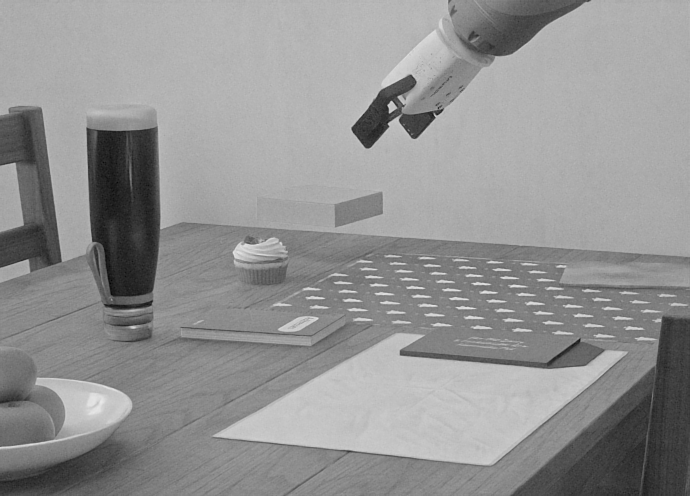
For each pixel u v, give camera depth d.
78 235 2.802
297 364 1.934
